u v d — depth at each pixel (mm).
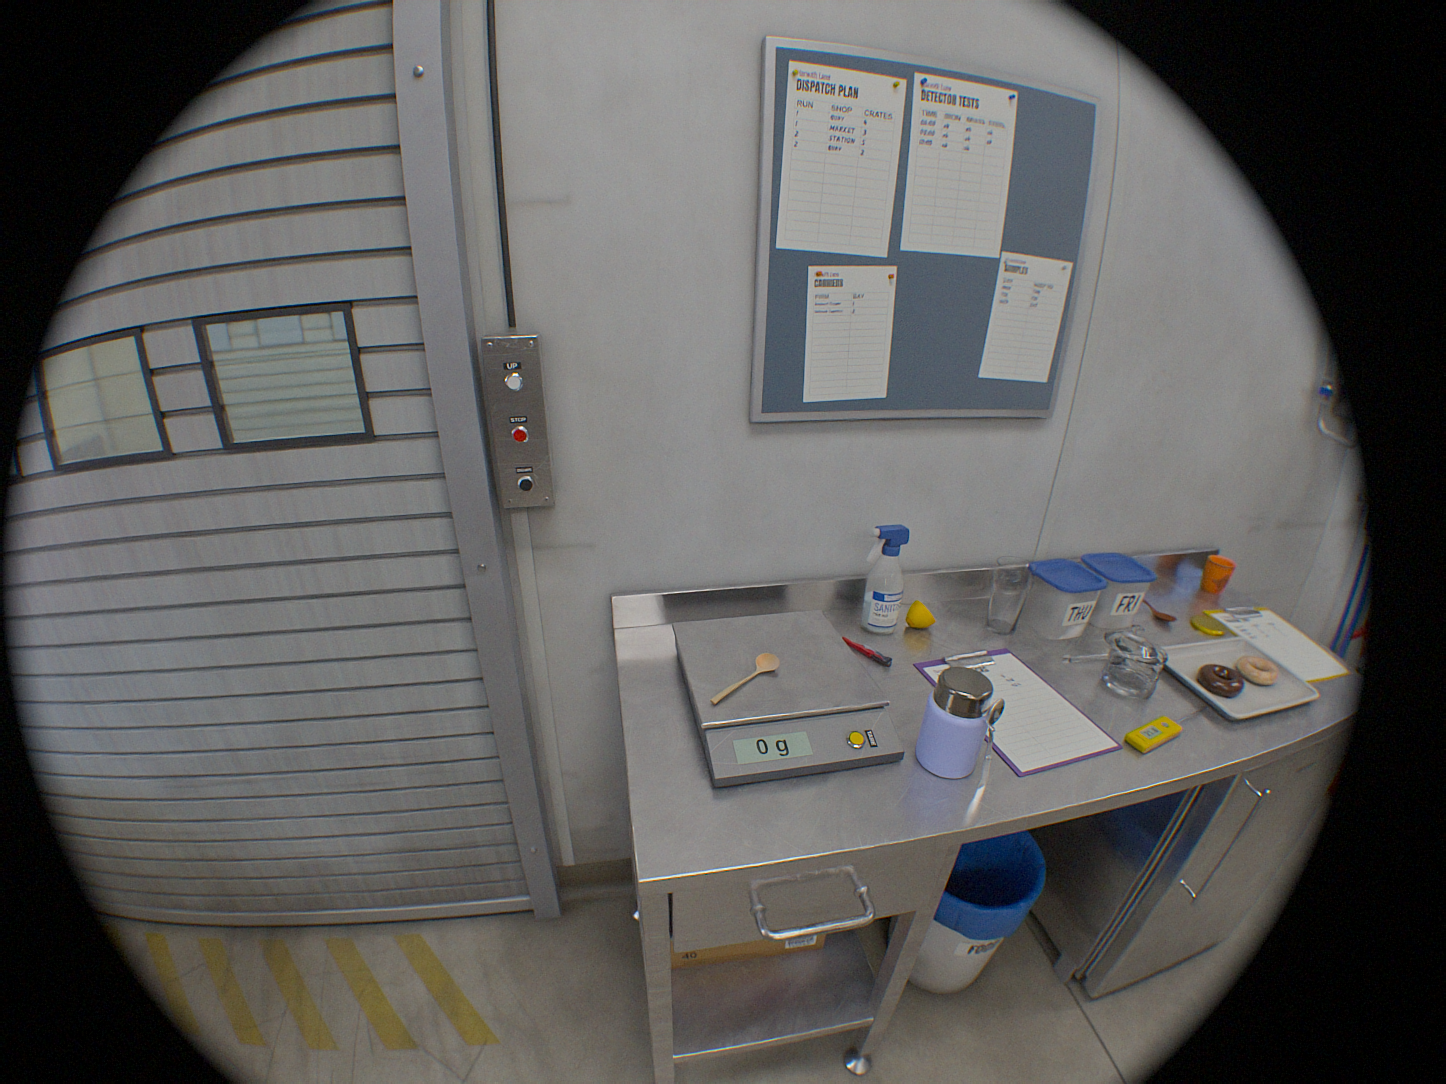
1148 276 1137
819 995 1168
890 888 857
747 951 1227
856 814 839
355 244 864
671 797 870
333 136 789
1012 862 1380
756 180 965
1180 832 1091
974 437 1244
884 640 1249
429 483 1052
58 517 946
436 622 1184
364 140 801
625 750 958
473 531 1076
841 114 914
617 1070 1249
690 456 1166
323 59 741
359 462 1014
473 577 1116
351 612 1137
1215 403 1303
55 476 916
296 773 1293
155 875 1372
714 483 1199
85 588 1016
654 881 748
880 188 976
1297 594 1680
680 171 942
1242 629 1257
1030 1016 1316
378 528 1072
